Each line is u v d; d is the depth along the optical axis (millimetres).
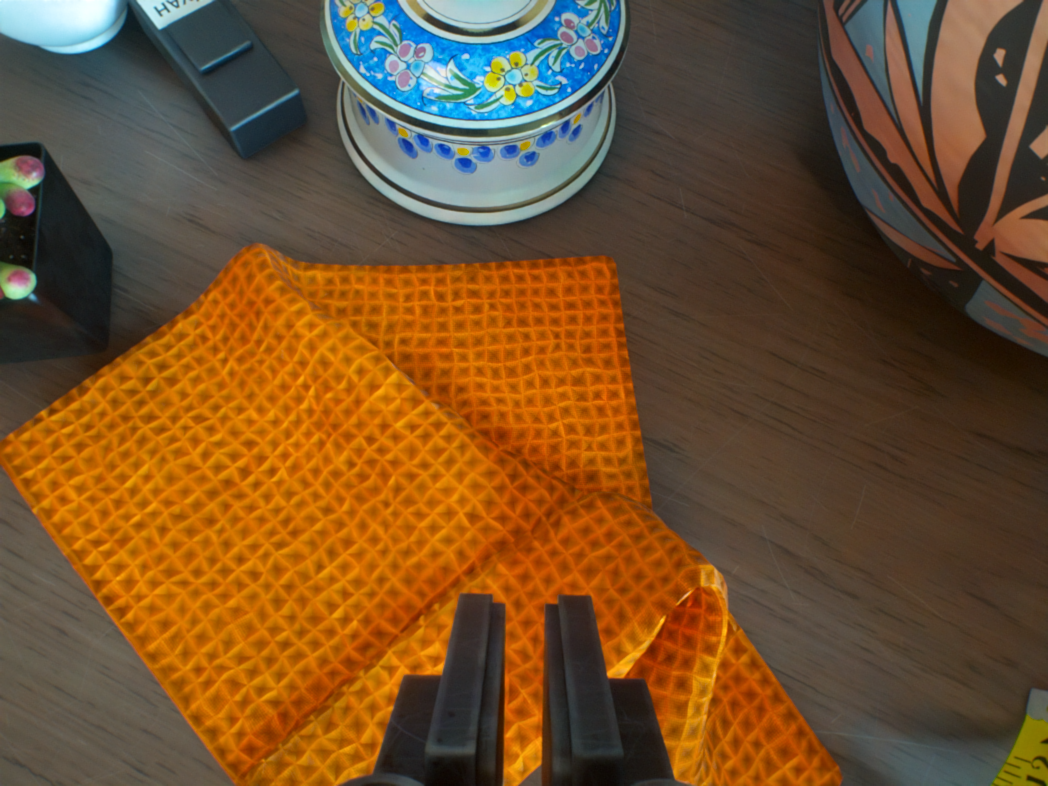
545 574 229
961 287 205
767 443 265
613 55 251
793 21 332
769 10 334
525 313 274
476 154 256
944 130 172
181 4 278
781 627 244
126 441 251
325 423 248
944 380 277
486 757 73
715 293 284
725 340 278
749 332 280
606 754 70
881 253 294
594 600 218
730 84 318
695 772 210
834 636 244
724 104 315
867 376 276
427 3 239
